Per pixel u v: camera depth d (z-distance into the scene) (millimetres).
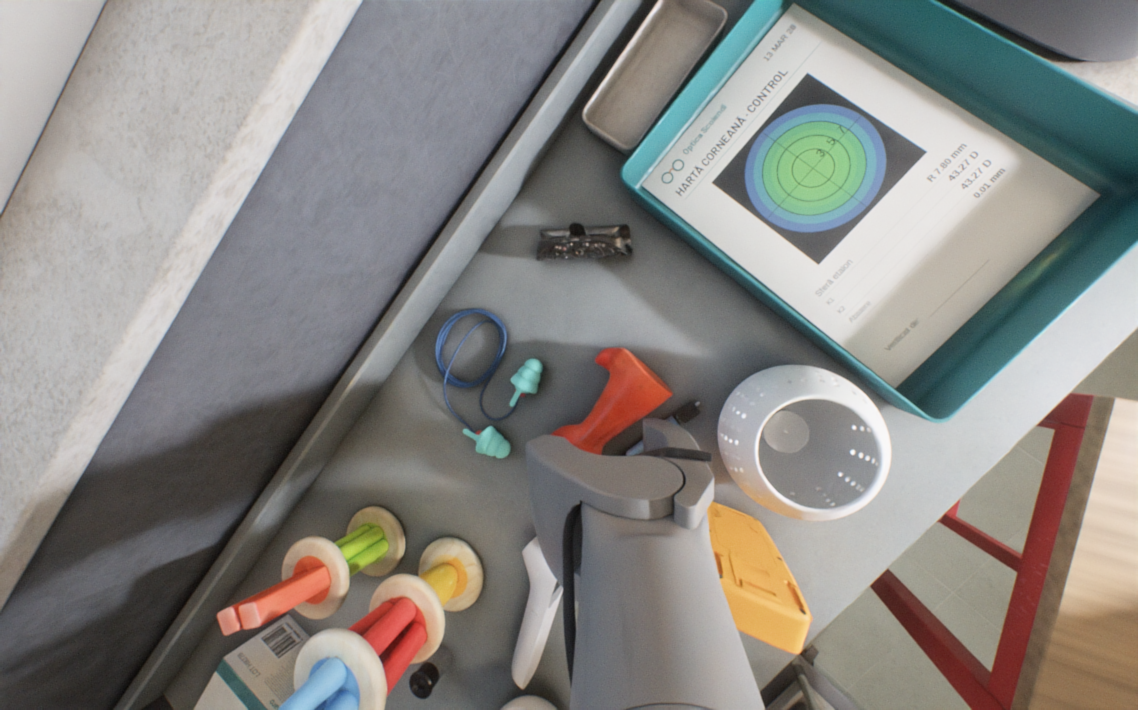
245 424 367
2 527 257
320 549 380
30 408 251
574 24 362
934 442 332
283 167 249
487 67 319
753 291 347
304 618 490
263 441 402
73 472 259
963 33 297
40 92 244
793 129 358
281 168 248
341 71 239
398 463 460
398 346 439
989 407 323
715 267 377
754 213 365
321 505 486
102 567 345
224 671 422
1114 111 272
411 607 349
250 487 434
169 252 223
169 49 226
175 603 467
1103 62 403
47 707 410
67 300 244
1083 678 303
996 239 320
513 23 311
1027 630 327
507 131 385
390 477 463
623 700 110
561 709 408
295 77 213
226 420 346
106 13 239
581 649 138
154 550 382
